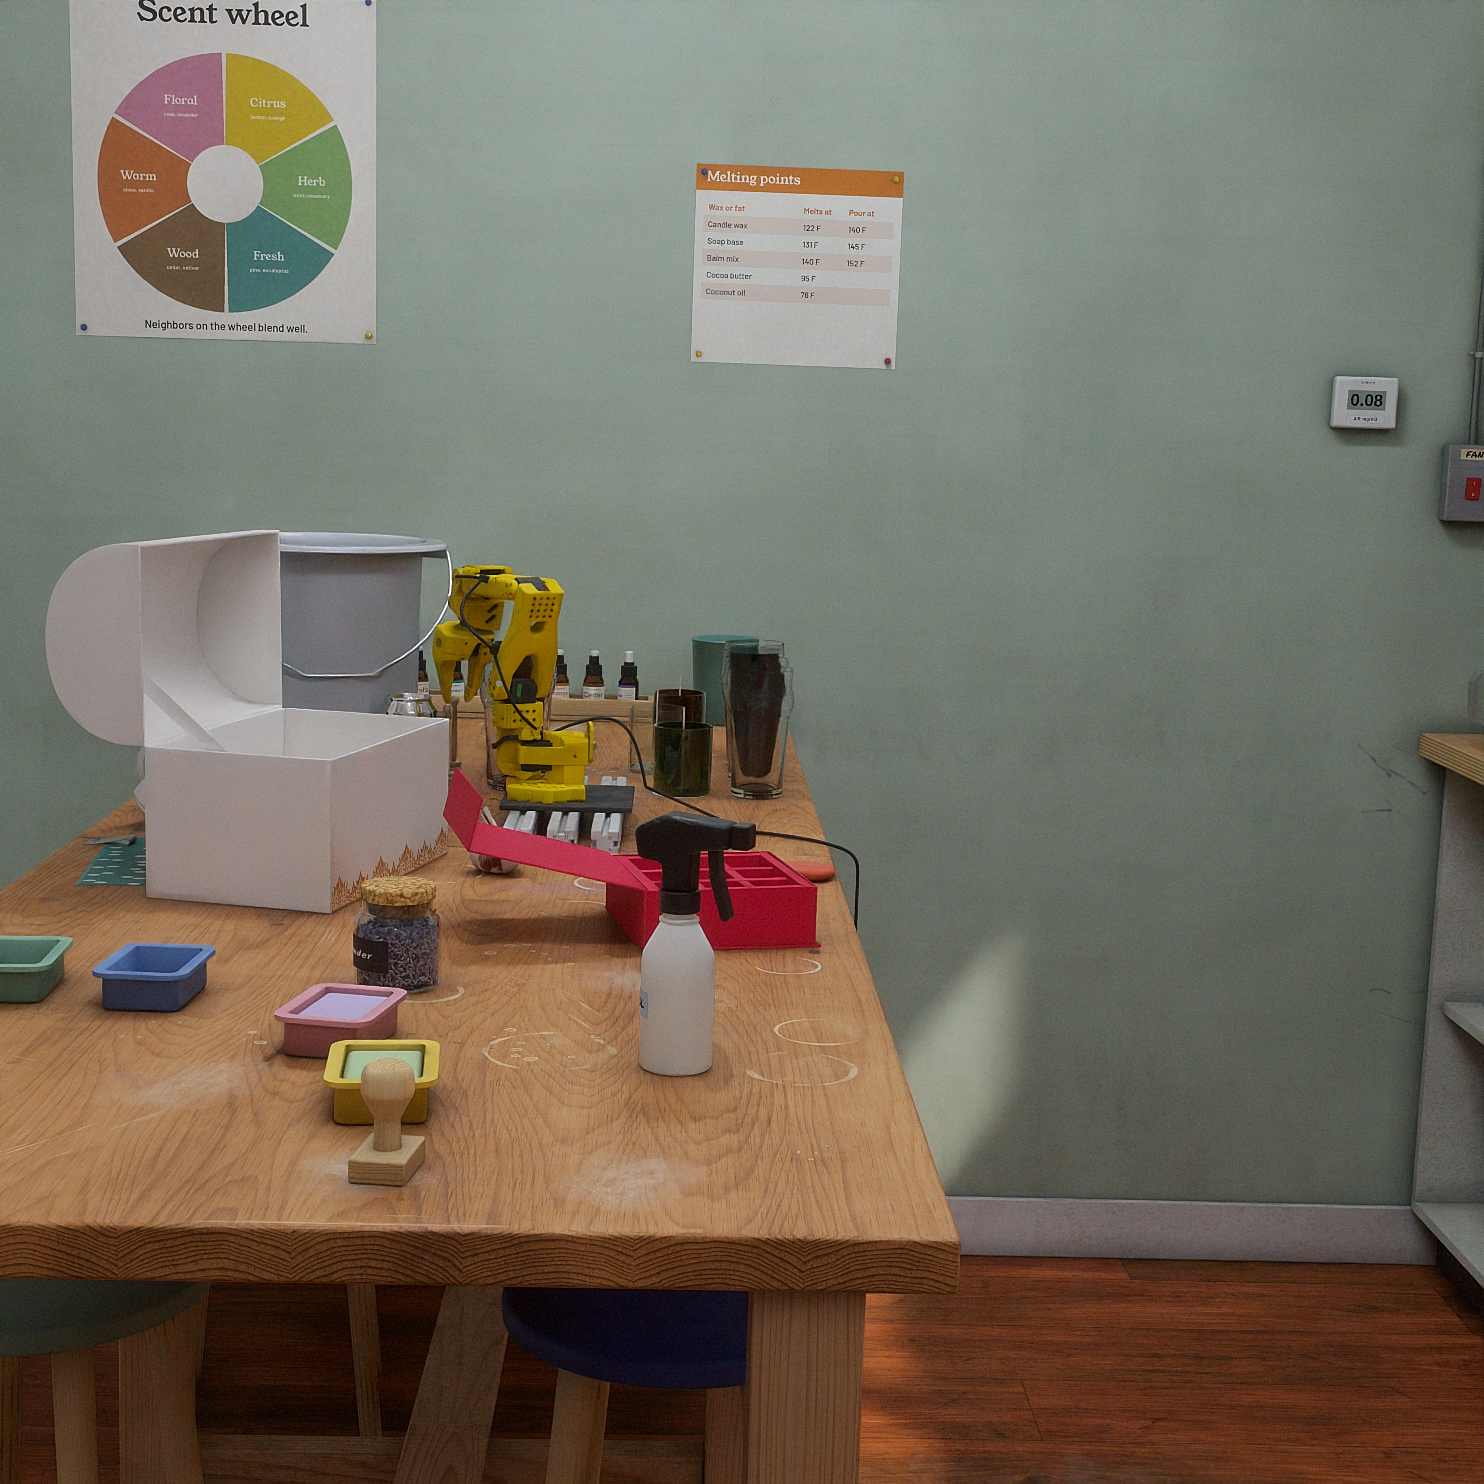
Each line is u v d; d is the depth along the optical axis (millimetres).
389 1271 1288
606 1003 1780
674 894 1581
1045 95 3385
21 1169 1362
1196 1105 3639
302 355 3410
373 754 2129
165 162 3360
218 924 2003
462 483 3448
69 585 2071
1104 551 3494
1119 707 3533
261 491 3440
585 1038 1680
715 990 1830
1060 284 3429
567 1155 1417
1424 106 3405
